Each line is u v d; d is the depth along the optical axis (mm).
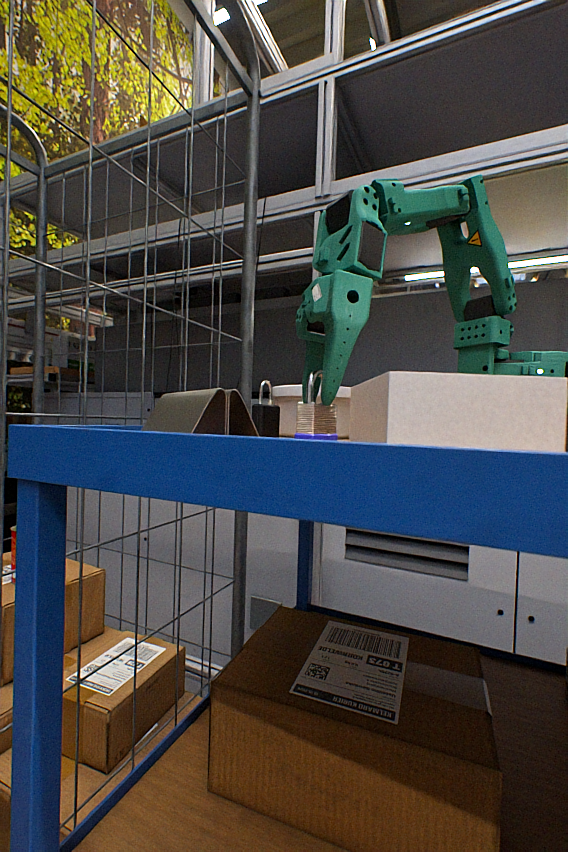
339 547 1069
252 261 826
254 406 365
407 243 1178
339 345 298
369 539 1040
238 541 834
